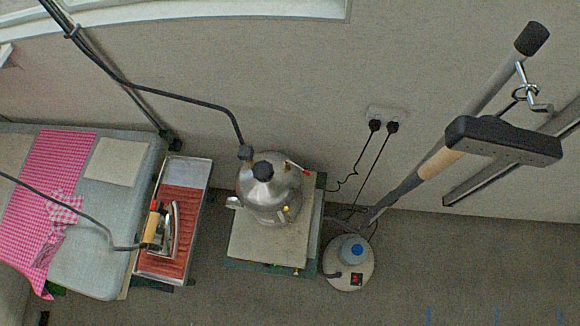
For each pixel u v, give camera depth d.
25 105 1.067
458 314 1.486
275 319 1.554
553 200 1.275
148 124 1.118
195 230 0.919
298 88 0.782
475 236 1.671
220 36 0.625
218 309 1.590
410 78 0.669
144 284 1.102
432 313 1.505
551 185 1.104
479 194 1.348
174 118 1.042
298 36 0.601
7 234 0.910
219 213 1.839
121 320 1.566
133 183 0.970
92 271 0.845
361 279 1.463
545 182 1.086
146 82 0.832
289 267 1.057
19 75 0.832
